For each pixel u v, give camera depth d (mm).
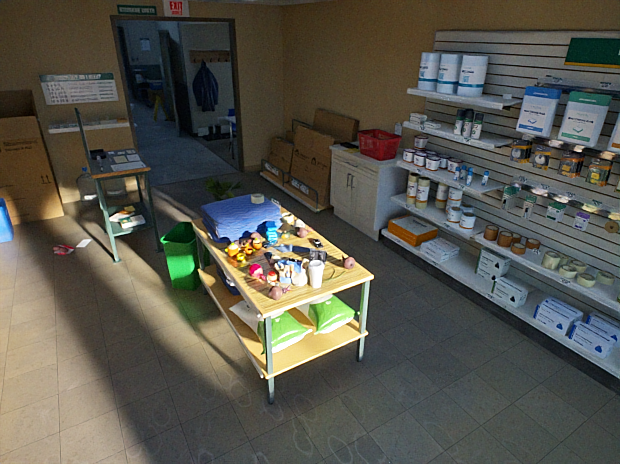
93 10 4642
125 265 3869
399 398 2498
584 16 2579
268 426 2309
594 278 2650
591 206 2770
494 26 3109
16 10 4295
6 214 4261
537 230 3151
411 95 4003
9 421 2318
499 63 3120
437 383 2608
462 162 3512
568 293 3047
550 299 2919
